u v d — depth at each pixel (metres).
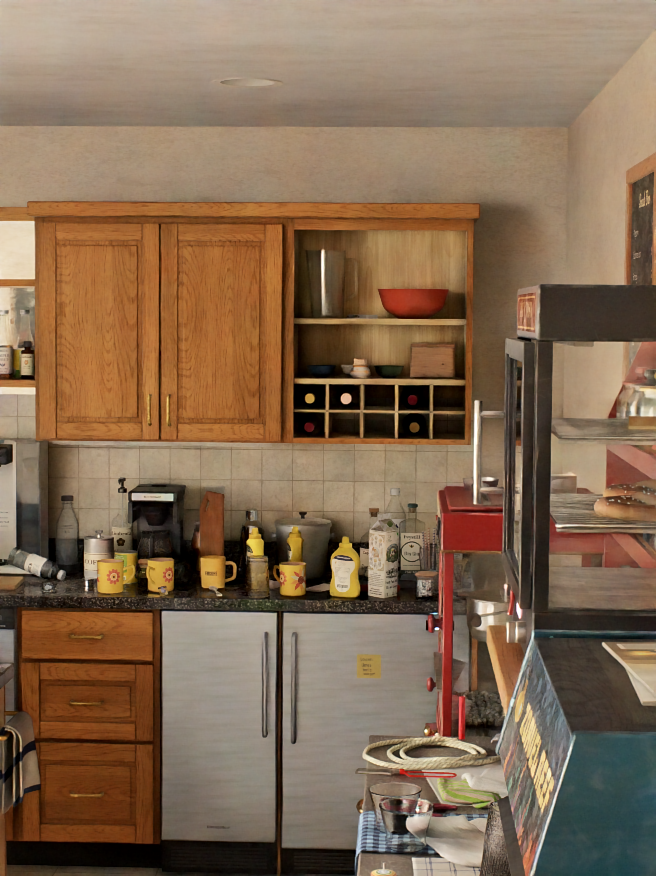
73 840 5.498
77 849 5.598
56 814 5.496
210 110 5.440
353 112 5.466
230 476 5.995
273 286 5.623
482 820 3.027
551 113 5.453
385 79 4.683
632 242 4.076
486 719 3.949
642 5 3.528
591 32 3.873
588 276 5.163
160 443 5.734
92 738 5.470
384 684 5.423
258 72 4.563
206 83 4.793
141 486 5.909
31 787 4.278
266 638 5.378
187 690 5.449
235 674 5.438
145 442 5.736
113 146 5.939
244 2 3.528
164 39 4.018
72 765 5.484
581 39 3.973
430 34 3.917
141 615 5.434
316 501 5.988
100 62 4.400
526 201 5.888
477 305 5.922
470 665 5.488
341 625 5.415
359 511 5.984
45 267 5.652
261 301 5.636
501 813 1.865
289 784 5.461
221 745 5.457
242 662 5.434
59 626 5.448
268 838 5.473
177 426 5.673
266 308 5.629
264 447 5.982
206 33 3.926
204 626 5.431
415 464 5.963
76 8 3.613
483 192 5.893
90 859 5.599
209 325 5.644
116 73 4.603
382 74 4.584
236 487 5.997
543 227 5.892
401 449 5.961
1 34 3.962
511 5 3.539
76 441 5.747
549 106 5.268
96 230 5.635
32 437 6.017
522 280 5.909
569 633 1.903
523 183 5.884
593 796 1.445
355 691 5.429
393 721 5.430
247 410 5.659
